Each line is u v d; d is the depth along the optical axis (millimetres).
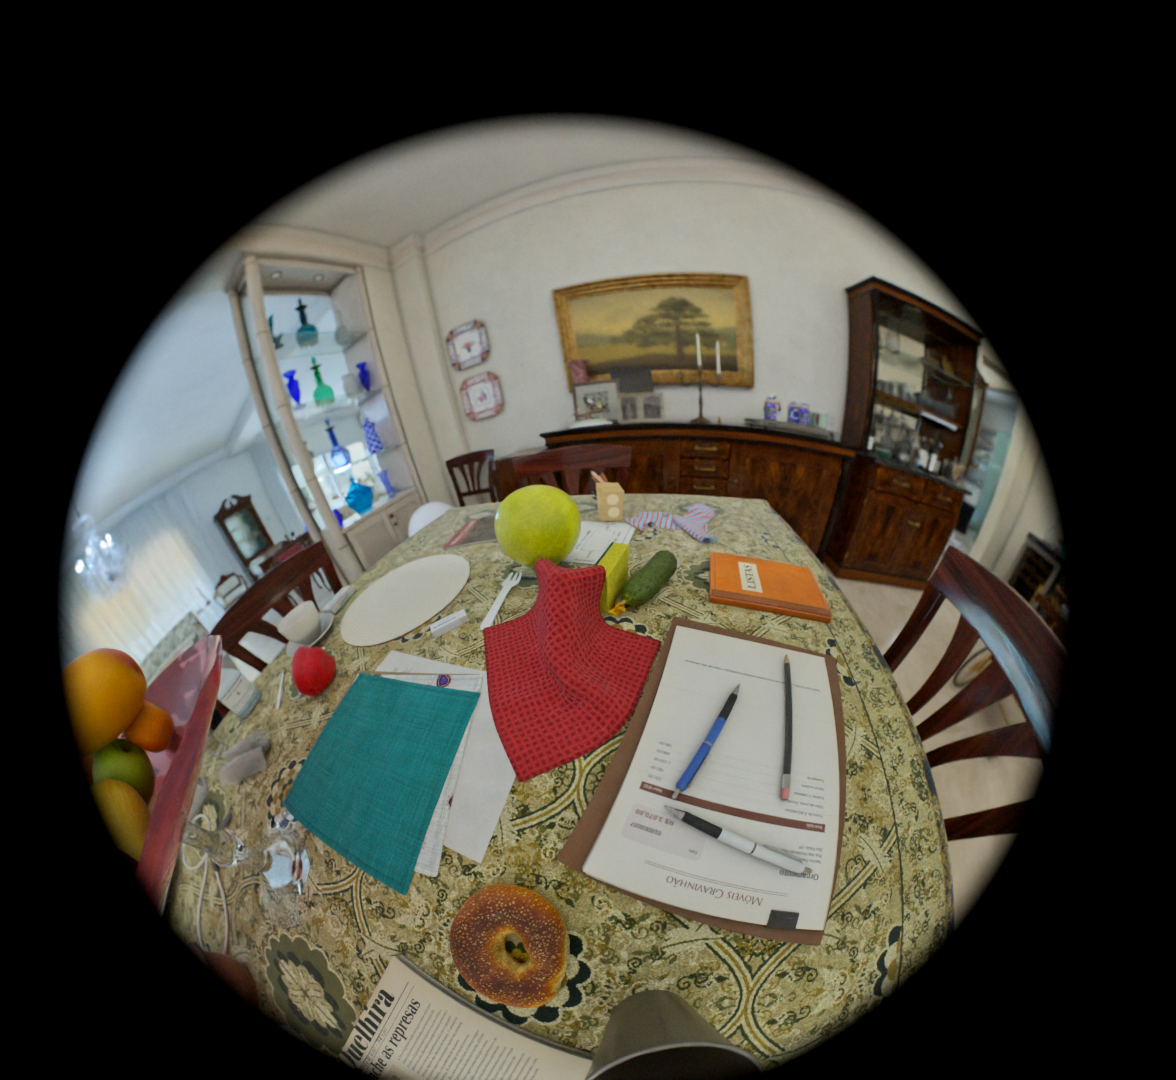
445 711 304
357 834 185
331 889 134
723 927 99
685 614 376
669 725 240
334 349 1872
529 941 108
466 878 163
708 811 171
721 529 570
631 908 134
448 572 588
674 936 109
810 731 194
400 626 457
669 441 1339
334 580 765
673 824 170
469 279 1074
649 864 150
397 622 469
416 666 376
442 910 138
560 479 1701
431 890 152
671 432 1282
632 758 226
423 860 173
